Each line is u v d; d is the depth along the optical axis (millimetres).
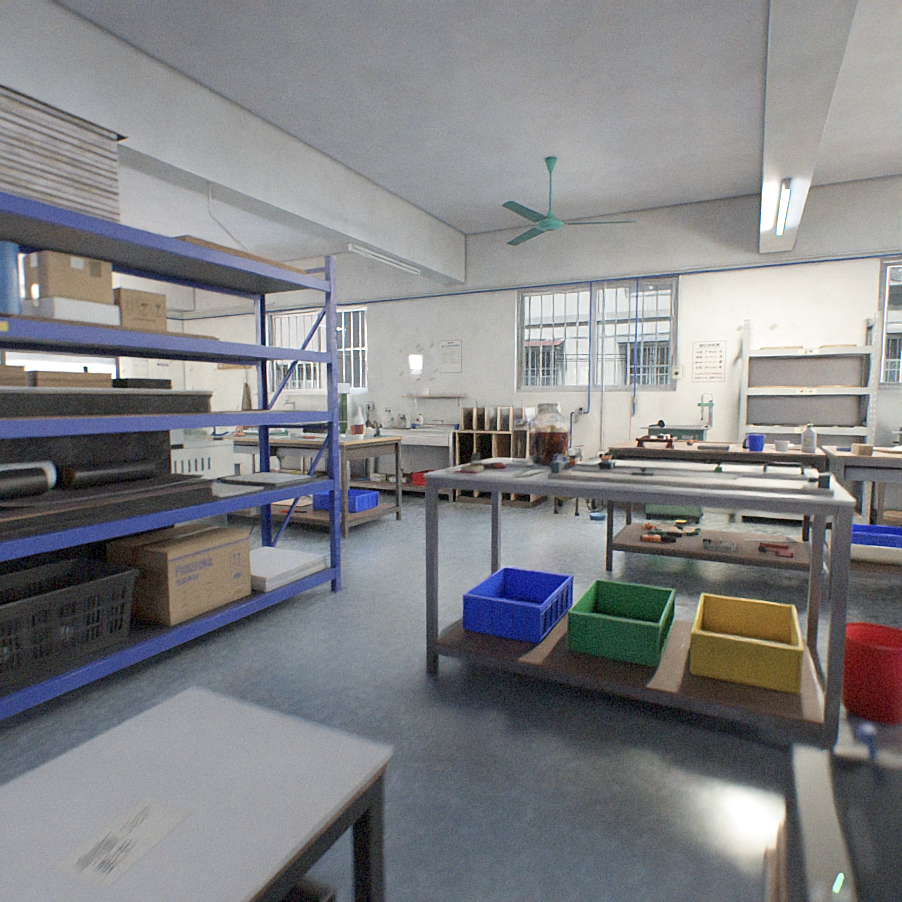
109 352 2825
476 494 6656
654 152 4703
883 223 5209
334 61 3428
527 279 6760
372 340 7798
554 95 3820
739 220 5729
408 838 1557
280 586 3208
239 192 3994
